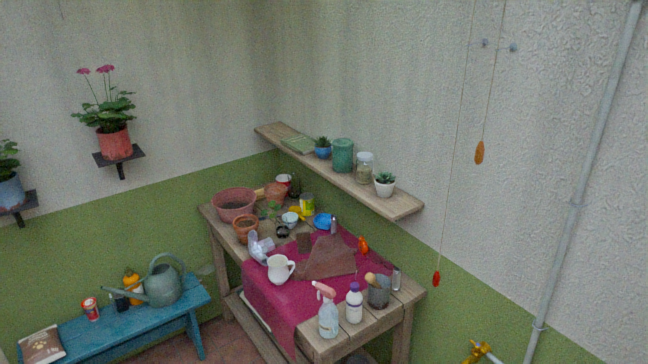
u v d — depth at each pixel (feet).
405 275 5.987
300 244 6.620
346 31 5.661
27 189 6.129
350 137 6.273
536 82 3.716
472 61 4.190
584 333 4.018
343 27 5.689
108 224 7.006
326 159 6.421
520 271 4.426
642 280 3.452
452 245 5.147
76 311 7.261
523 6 3.623
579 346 4.101
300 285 5.845
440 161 4.921
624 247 3.496
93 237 6.945
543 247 4.121
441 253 5.349
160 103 6.747
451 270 5.286
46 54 5.652
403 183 5.575
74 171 6.399
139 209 7.216
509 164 4.173
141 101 6.570
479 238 4.761
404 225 5.806
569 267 3.954
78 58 5.877
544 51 3.584
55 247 6.660
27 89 5.678
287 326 5.361
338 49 5.915
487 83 4.121
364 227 6.647
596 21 3.201
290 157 8.089
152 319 7.178
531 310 4.450
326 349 4.912
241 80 7.390
